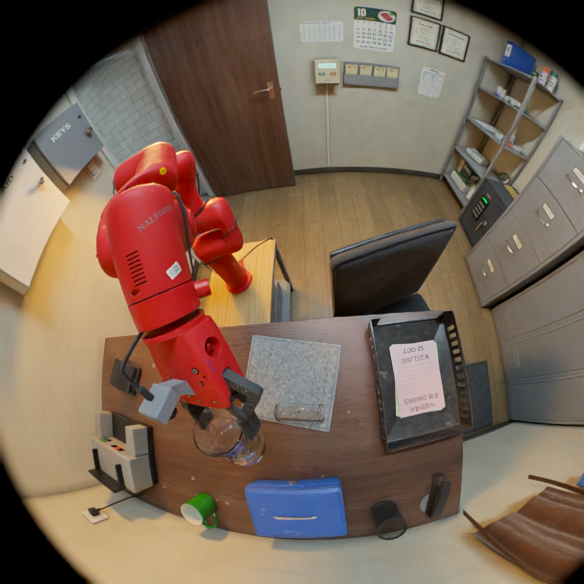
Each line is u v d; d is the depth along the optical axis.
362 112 1.144
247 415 0.214
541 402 0.804
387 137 1.386
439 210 1.647
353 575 0.248
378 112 1.131
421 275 0.713
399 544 0.344
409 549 0.312
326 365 0.557
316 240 1.546
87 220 0.439
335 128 1.312
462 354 0.495
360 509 0.439
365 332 0.584
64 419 0.306
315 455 0.492
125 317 0.769
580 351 0.541
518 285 0.968
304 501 0.386
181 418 0.519
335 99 1.022
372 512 0.423
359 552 0.338
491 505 0.369
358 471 0.476
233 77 0.617
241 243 0.615
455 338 0.525
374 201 1.669
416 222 1.594
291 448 0.499
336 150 1.552
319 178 1.784
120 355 0.578
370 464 0.480
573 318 0.595
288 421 0.517
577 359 0.560
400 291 0.756
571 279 0.578
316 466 0.483
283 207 1.669
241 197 1.746
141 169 0.180
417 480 0.458
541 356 0.846
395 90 0.891
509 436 0.847
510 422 1.054
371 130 1.324
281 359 0.564
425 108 1.012
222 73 0.555
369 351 0.568
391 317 0.594
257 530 0.356
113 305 0.684
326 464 0.484
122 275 0.120
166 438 0.498
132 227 0.108
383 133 1.346
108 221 0.098
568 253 0.552
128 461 0.355
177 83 0.487
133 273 0.122
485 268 1.249
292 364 0.560
